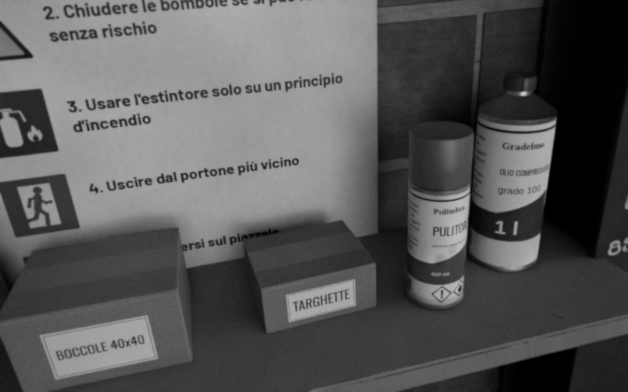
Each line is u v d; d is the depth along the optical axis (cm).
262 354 53.4
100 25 55.2
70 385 50.7
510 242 62.3
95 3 54.2
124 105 59.0
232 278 66.4
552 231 72.4
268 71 61.4
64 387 50.7
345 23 61.6
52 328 47.8
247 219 68.5
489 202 61.5
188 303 58.3
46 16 53.5
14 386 51.3
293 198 68.9
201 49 58.7
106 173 61.4
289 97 63.3
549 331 54.0
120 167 61.6
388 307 59.2
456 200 52.6
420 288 57.8
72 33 54.8
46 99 56.6
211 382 50.2
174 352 52.0
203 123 62.0
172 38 57.5
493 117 57.5
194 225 67.1
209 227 67.7
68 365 49.7
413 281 58.4
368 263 56.8
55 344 48.4
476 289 61.3
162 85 59.2
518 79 56.7
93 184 61.5
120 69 57.4
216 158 64.1
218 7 57.4
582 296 59.0
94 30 55.2
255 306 60.8
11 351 47.7
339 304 57.6
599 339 56.4
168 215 65.6
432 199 52.6
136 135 60.6
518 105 57.0
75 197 61.5
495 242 63.0
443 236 54.1
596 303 57.7
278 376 50.5
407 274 59.8
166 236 58.9
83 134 59.0
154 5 55.7
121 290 49.6
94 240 64.3
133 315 49.2
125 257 55.1
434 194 52.3
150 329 50.2
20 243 62.2
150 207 64.5
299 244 61.4
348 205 71.6
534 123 56.0
